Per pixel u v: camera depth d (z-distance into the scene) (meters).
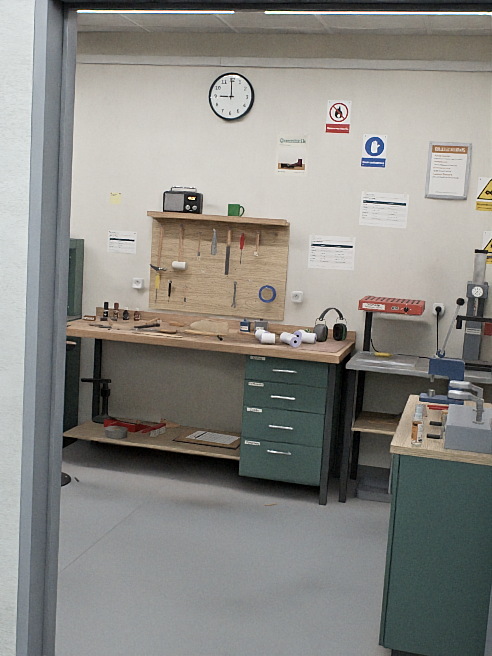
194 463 5.778
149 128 5.787
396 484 3.199
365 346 5.492
